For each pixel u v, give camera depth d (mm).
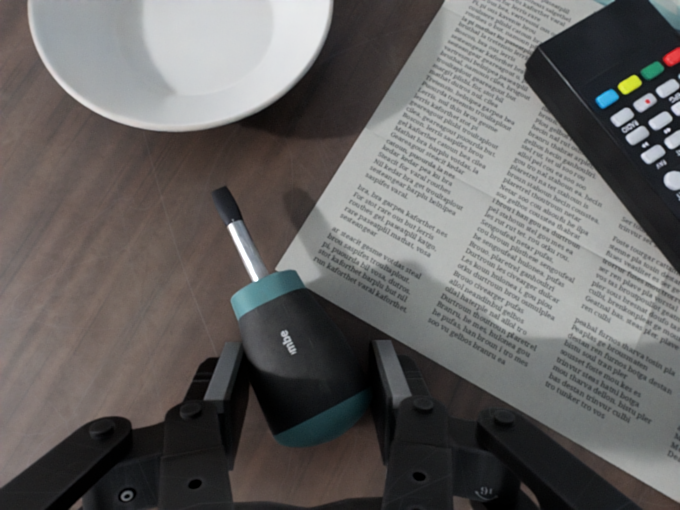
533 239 180
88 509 104
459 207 182
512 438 105
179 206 178
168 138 184
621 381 169
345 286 173
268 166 183
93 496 103
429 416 113
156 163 182
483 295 174
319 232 177
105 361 165
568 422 165
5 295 169
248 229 177
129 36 185
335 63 194
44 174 179
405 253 177
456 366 168
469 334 171
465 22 200
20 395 162
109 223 176
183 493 82
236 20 188
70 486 90
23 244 173
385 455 128
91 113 185
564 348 171
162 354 166
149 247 174
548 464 97
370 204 181
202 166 182
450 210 181
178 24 187
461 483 112
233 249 175
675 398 168
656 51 176
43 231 174
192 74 182
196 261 174
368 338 170
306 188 182
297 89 191
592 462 163
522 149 188
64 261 172
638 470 163
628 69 174
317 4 175
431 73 194
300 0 181
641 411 167
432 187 183
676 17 204
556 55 173
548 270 177
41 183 178
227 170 182
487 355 169
